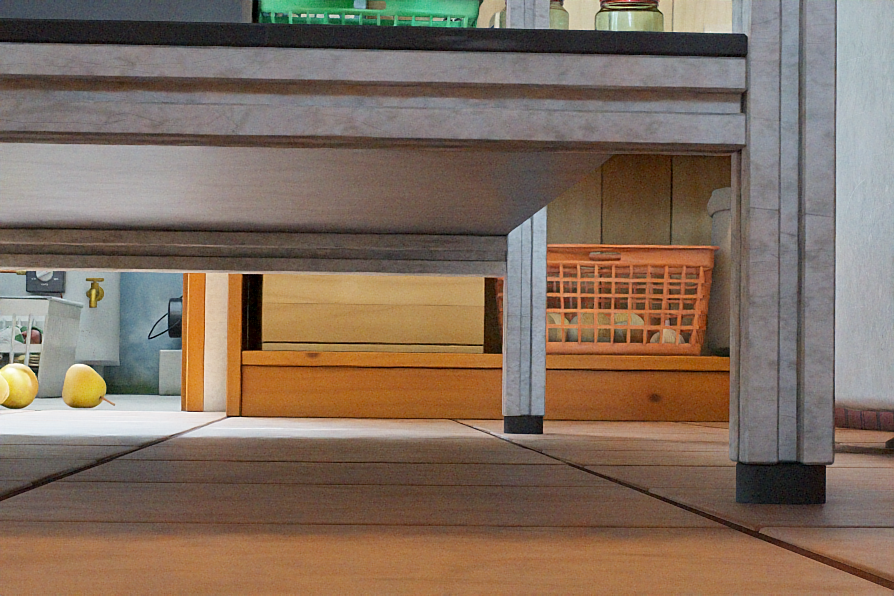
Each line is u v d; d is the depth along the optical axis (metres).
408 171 1.757
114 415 3.360
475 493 1.188
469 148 1.138
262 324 3.401
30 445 1.913
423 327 3.430
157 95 1.109
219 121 1.100
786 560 0.769
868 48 1.844
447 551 0.791
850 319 1.891
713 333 3.595
